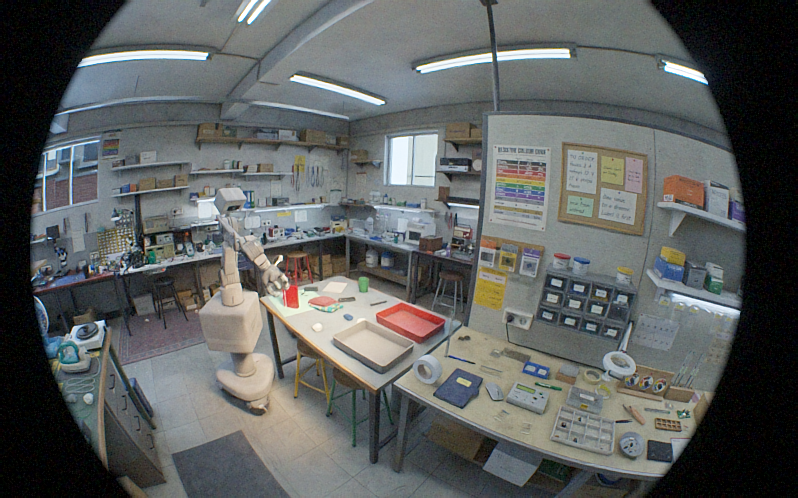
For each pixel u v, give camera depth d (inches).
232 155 123.52
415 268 127.86
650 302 28.86
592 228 36.33
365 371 43.26
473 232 132.02
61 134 37.33
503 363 42.61
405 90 112.00
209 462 36.64
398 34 60.86
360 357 45.58
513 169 44.86
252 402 56.01
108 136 63.71
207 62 61.66
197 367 70.02
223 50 56.19
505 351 46.36
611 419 22.41
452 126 118.44
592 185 34.91
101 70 30.83
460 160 120.08
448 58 71.00
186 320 97.41
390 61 80.70
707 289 16.75
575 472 28.73
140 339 72.72
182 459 33.60
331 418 61.47
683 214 20.36
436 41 63.31
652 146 25.26
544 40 48.51
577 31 37.92
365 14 40.32
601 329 31.64
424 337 52.68
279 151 145.66
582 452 19.67
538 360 42.20
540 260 43.99
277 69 65.65
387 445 53.48
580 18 32.18
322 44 53.21
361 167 179.12
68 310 52.97
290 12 45.46
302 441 51.85
